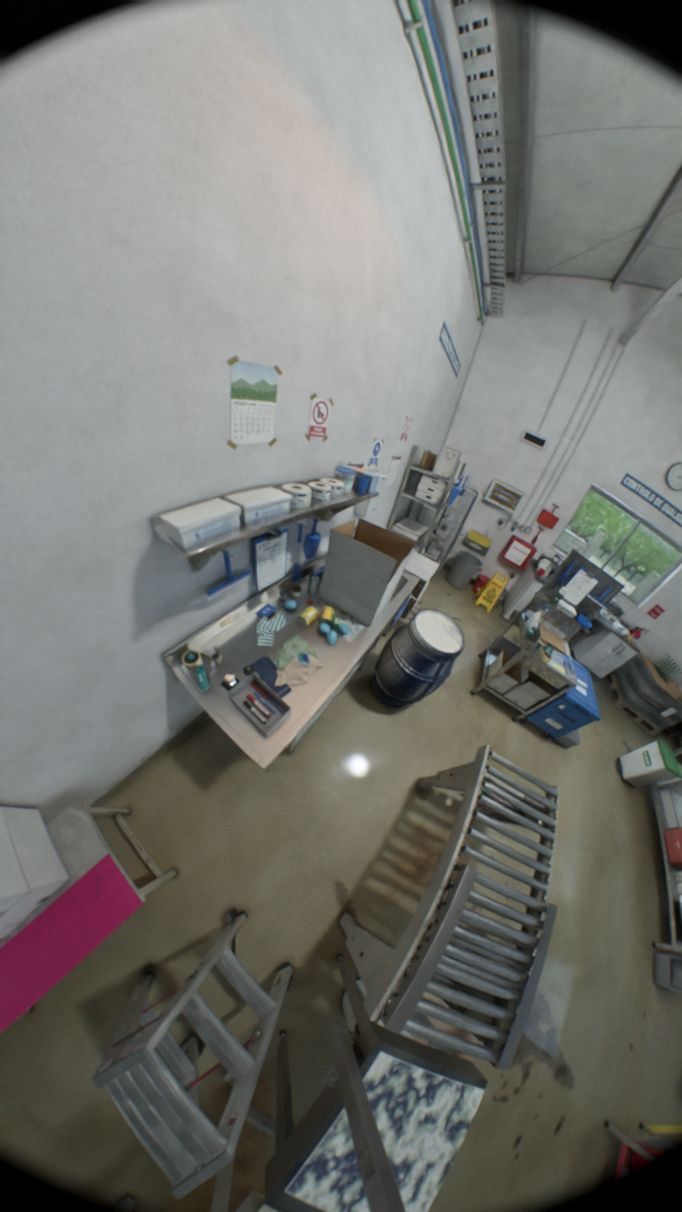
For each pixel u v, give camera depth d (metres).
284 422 0.782
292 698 0.983
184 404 0.466
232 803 1.134
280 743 0.827
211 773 1.239
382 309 0.655
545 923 0.307
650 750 1.137
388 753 1.548
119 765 0.911
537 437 1.939
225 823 1.035
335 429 1.034
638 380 0.850
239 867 0.862
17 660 0.372
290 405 0.745
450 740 1.666
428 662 1.324
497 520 2.897
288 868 0.909
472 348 1.670
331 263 0.374
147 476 0.515
